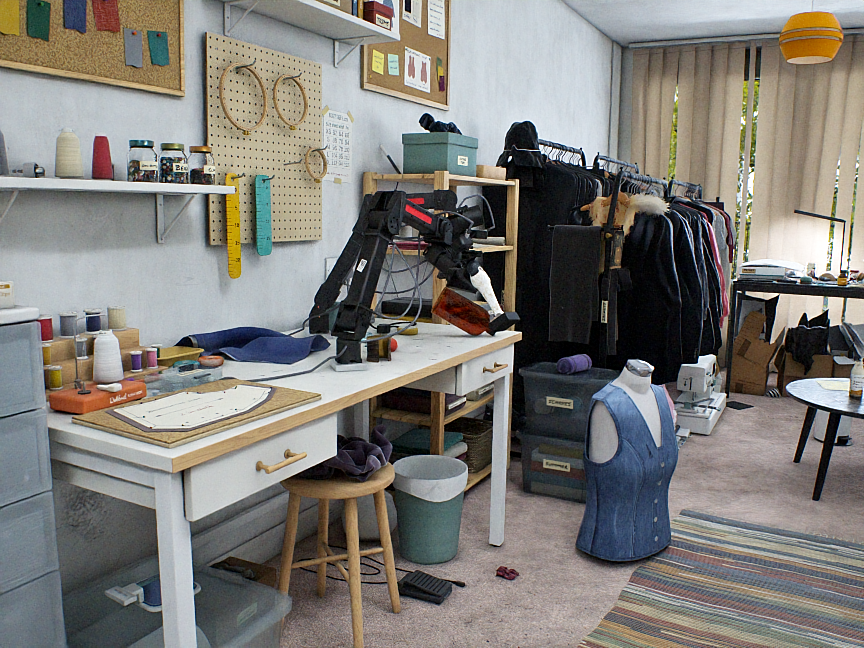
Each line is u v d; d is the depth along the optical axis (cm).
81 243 174.4
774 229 523.9
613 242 294.9
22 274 161.9
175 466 118.4
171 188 175.2
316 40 245.1
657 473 241.8
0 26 149.9
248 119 217.2
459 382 212.9
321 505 212.3
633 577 235.2
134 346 179.8
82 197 173.5
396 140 294.8
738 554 251.1
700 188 508.7
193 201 204.5
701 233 364.5
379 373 181.8
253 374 178.3
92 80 170.7
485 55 359.3
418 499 238.2
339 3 225.2
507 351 240.6
